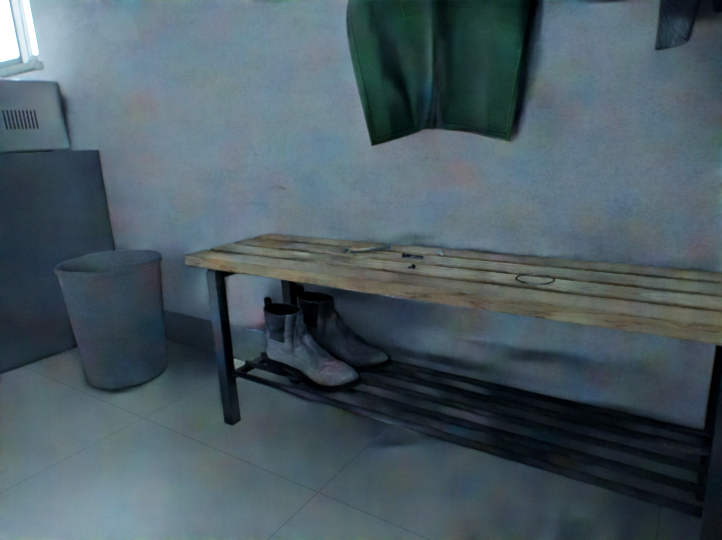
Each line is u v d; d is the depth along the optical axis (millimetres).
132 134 1776
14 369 1741
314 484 1093
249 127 1472
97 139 1897
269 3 1334
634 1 906
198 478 1130
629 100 945
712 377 934
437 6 1024
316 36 1280
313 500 1045
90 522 1011
